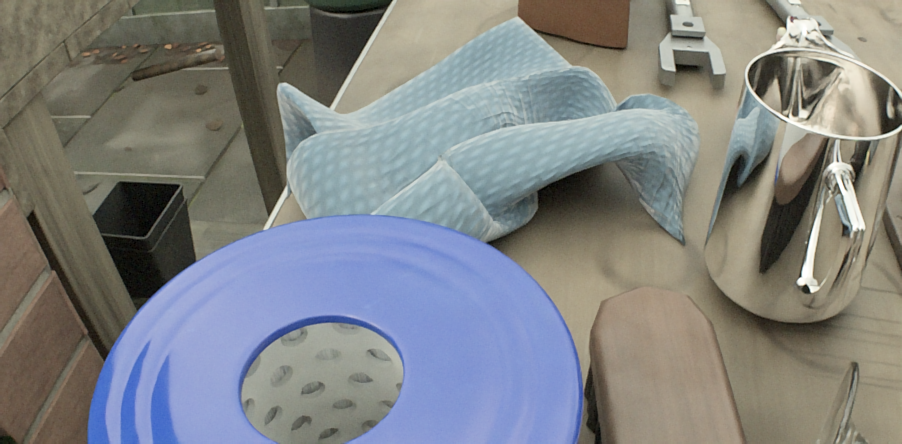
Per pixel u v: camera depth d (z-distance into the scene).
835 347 0.266
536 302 0.160
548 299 0.160
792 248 0.245
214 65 2.391
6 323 0.438
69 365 0.512
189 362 0.150
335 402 0.197
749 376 0.260
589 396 0.255
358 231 0.182
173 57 2.478
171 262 1.071
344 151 0.309
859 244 0.200
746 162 0.247
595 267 0.312
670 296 0.228
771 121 0.229
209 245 1.196
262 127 1.038
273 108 1.046
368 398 0.193
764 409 0.247
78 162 1.983
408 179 0.325
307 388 0.189
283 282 0.169
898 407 0.239
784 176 0.233
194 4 2.868
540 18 0.482
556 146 0.315
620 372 0.206
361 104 0.430
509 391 0.141
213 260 0.176
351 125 0.336
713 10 0.514
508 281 0.165
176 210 1.073
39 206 0.554
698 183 0.354
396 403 0.140
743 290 0.268
